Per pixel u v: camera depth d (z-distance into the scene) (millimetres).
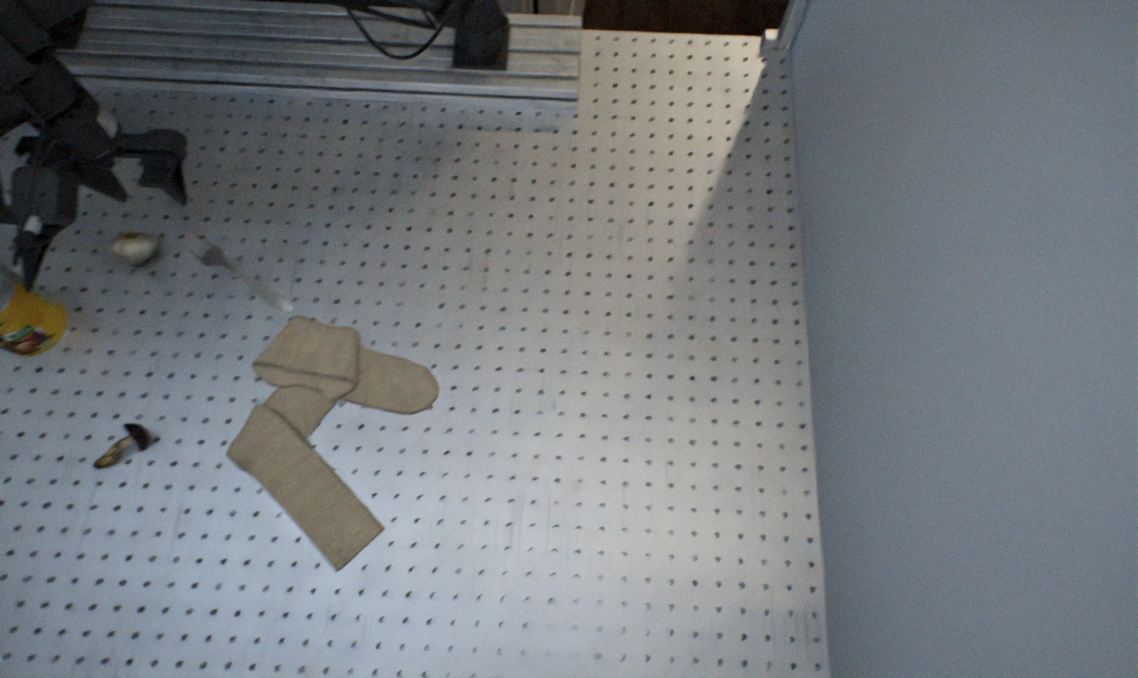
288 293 976
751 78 1092
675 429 923
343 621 848
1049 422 475
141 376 938
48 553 869
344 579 862
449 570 867
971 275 576
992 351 542
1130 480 406
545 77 1048
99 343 951
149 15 1067
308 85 1049
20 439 911
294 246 998
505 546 876
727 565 872
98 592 856
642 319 969
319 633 844
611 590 861
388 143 1051
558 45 1058
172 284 978
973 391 565
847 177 850
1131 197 415
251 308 969
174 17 1066
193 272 984
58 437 912
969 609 558
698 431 923
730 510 892
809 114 1003
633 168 1045
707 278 989
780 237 1010
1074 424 452
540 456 910
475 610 853
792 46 1102
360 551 871
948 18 633
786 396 938
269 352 931
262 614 859
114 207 1014
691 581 866
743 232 1012
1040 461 483
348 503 887
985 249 558
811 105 996
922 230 660
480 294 978
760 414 930
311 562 868
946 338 609
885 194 743
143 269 985
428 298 976
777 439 920
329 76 1037
